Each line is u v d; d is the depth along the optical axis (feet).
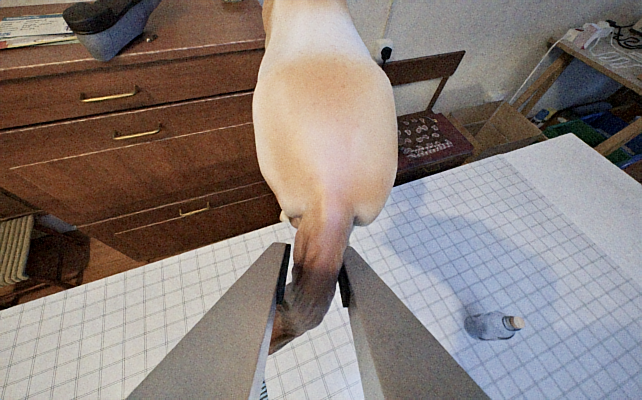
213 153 2.674
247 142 2.710
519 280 1.520
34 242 3.907
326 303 0.253
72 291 1.370
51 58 1.603
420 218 1.733
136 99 1.965
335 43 0.257
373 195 0.244
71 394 1.131
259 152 0.254
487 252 1.614
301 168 0.229
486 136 5.544
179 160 2.596
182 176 2.797
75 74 1.698
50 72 1.612
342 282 0.257
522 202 1.850
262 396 1.151
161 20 1.965
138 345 1.246
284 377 1.201
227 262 1.499
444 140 4.132
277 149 0.235
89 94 1.825
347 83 0.227
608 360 1.305
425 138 4.135
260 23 2.015
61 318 1.296
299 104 0.223
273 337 0.387
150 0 1.752
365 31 3.154
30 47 1.663
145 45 1.745
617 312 1.442
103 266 4.220
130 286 1.398
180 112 2.177
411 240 1.636
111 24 1.544
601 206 1.867
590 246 1.672
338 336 1.309
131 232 3.316
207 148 2.591
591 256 1.632
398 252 1.585
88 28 1.451
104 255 4.325
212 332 0.172
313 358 1.250
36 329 1.264
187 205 3.264
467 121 5.195
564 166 2.082
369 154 0.232
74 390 1.139
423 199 1.824
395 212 1.751
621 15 4.548
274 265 0.273
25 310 1.309
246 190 3.432
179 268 1.466
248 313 0.193
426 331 0.185
